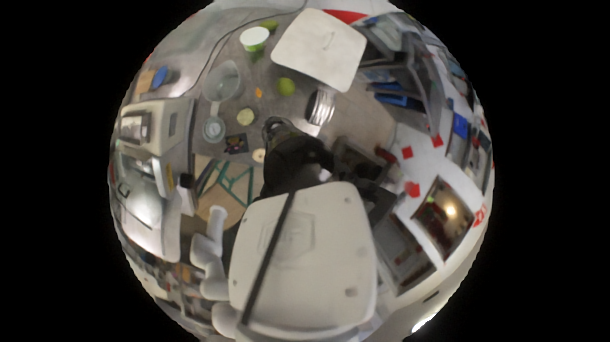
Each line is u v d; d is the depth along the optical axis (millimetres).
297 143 123
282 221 73
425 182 1062
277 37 225
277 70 312
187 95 235
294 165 136
